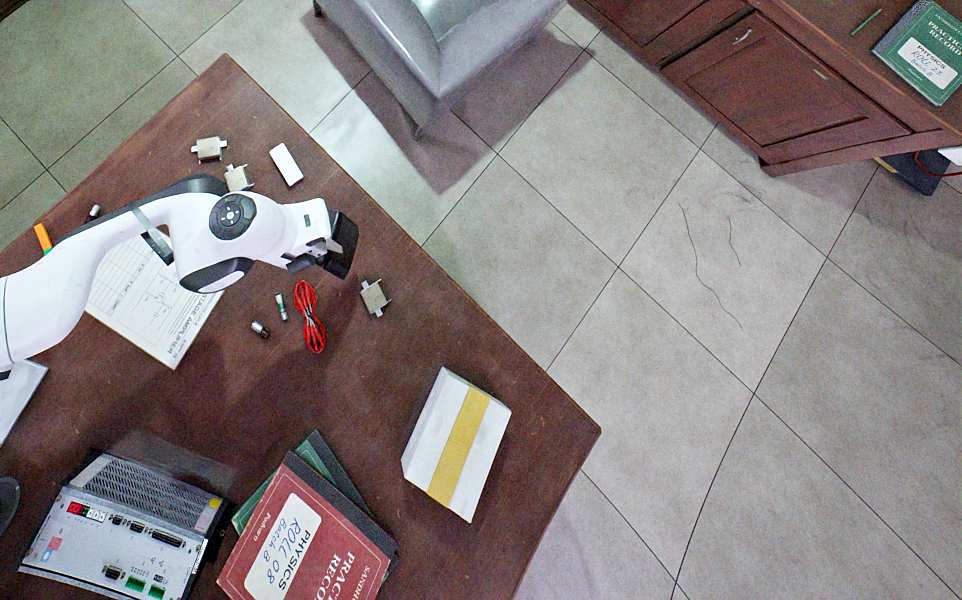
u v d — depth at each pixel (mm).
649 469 2178
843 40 1869
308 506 1305
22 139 2377
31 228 1468
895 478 2268
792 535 2173
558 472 1389
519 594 2032
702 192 2548
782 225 2530
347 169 2447
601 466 2166
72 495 1166
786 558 2152
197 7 2635
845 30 1882
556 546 2079
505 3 2035
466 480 1276
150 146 1560
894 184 2639
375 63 2157
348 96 2554
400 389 1418
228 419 1367
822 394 2322
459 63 1898
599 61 2717
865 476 2256
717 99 2471
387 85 2223
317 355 1427
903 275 2507
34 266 906
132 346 1400
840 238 2533
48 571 1148
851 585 2160
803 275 2466
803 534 2178
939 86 1827
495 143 2540
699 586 2097
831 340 2390
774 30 2006
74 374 1372
